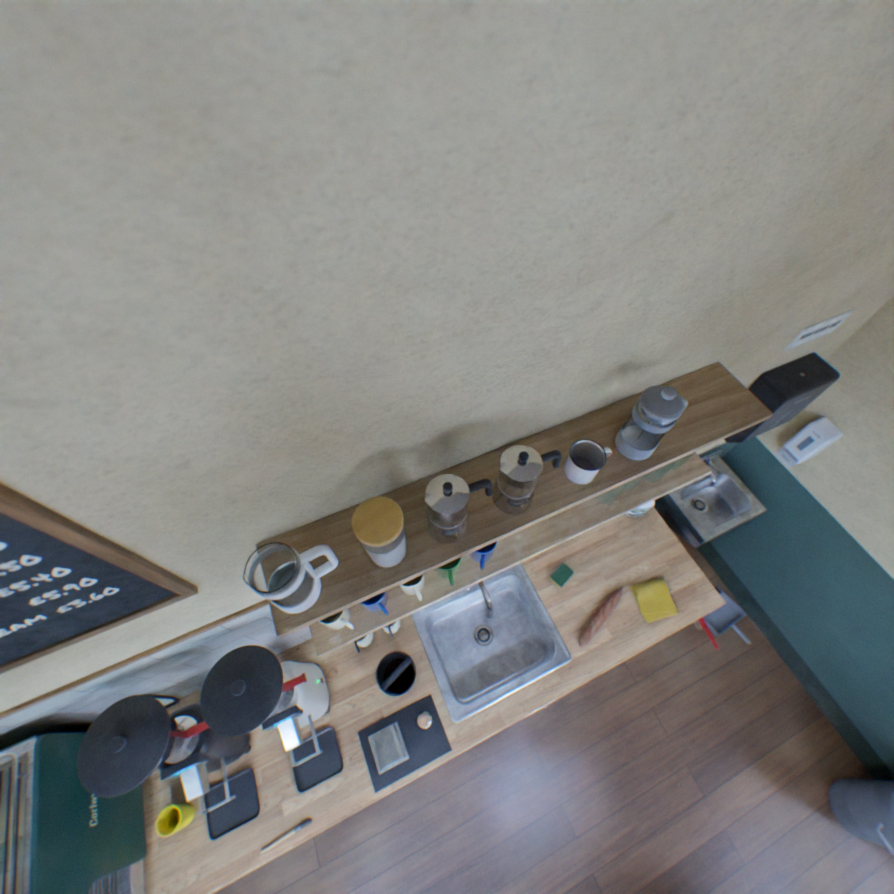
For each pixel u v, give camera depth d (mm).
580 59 474
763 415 1214
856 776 2323
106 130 361
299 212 475
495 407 979
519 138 515
